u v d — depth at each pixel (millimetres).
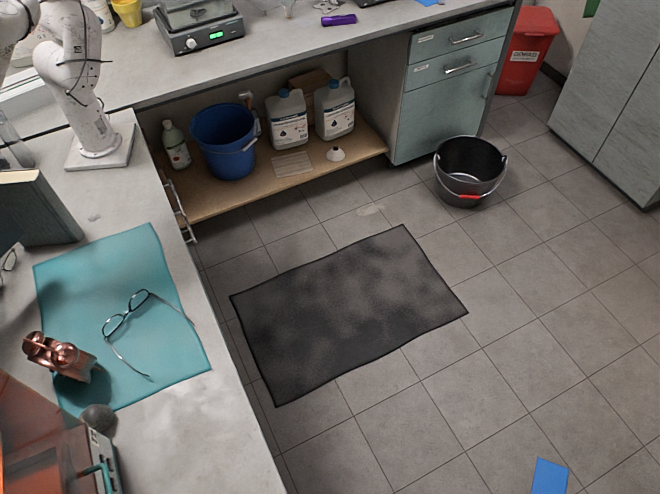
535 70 2721
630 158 2225
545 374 1855
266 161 2307
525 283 2102
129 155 1343
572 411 1768
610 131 2277
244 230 2297
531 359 1893
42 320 1039
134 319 1038
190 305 1059
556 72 2926
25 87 1436
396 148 2329
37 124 1437
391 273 2136
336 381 1852
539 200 2388
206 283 2123
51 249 1155
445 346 1932
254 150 2354
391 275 2130
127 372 967
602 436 1712
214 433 896
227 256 2209
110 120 1441
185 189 2206
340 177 2497
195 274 1108
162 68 1598
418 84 2050
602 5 2052
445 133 2404
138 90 1528
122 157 1320
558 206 2363
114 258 1135
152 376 961
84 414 864
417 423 1753
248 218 2341
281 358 1905
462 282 2110
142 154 1349
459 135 2473
